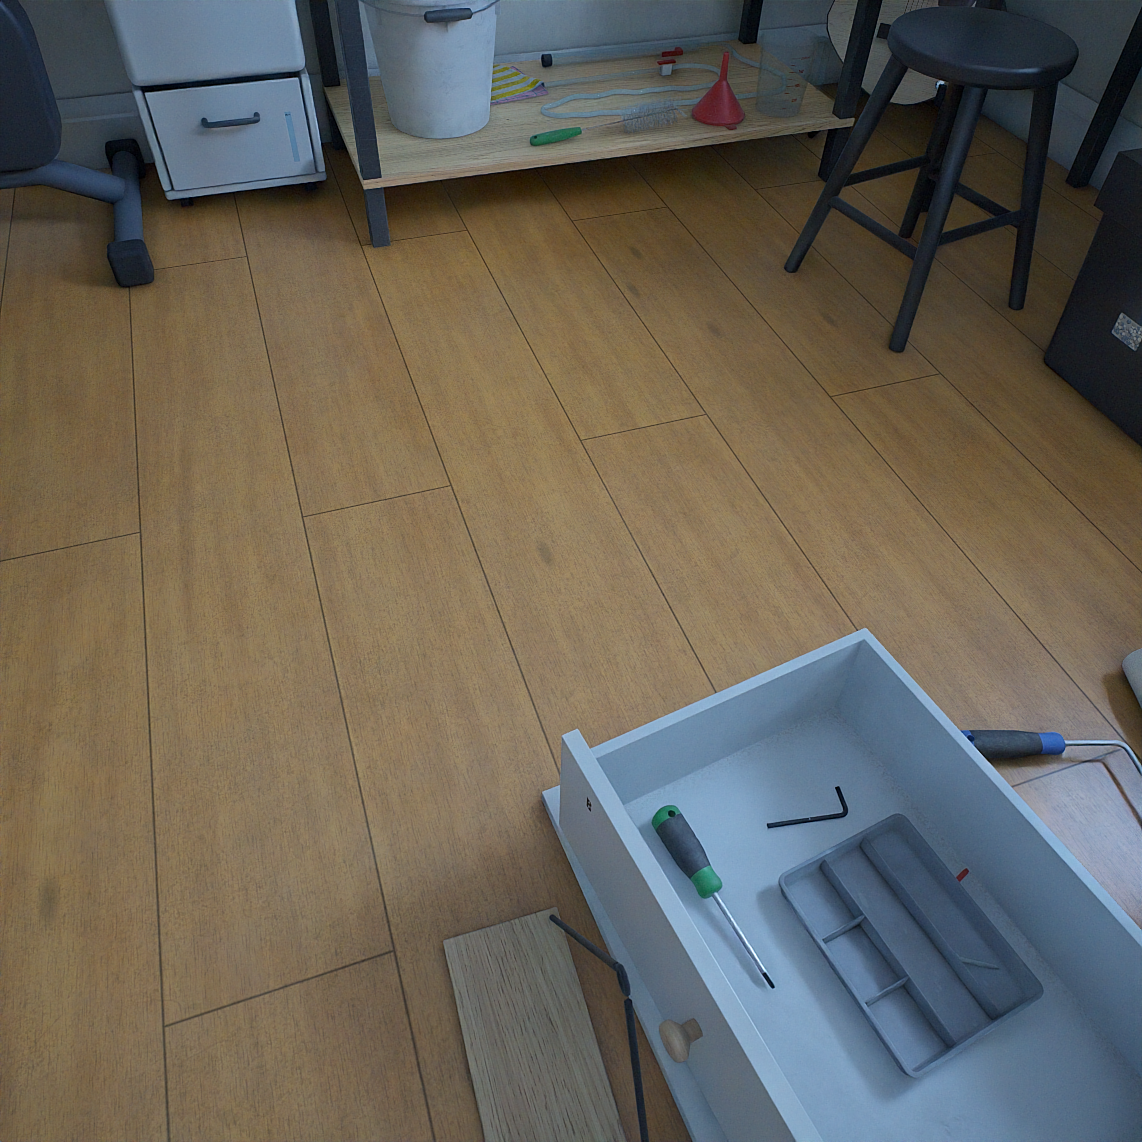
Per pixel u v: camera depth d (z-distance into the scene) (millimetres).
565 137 1849
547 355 1603
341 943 920
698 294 1748
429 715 1102
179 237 1842
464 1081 839
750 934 912
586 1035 855
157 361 1562
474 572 1258
